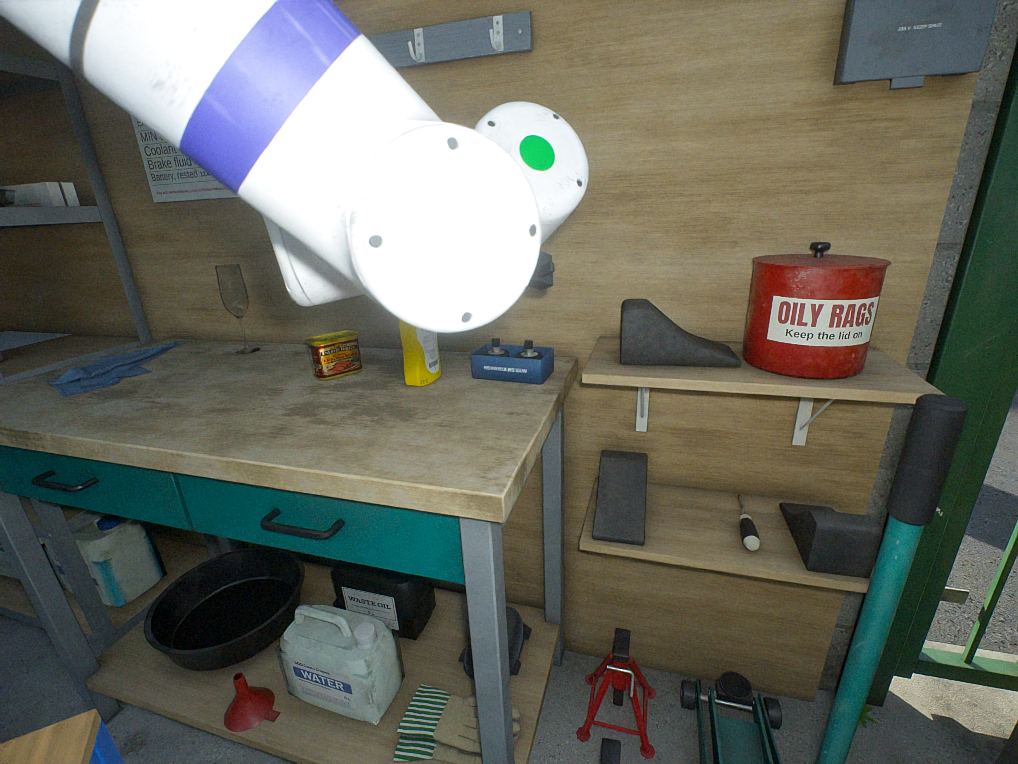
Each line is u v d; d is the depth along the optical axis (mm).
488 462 639
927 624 1132
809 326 718
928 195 792
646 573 1217
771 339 762
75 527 1252
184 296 1325
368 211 208
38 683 1341
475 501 577
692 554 889
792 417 981
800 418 972
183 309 1343
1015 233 795
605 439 1117
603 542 930
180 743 1176
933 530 1004
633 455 1045
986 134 774
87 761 396
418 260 223
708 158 863
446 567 701
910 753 1090
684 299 960
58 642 1124
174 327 1377
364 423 773
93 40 170
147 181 1225
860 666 507
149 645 1264
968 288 841
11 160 1331
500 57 899
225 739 1182
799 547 877
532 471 1205
